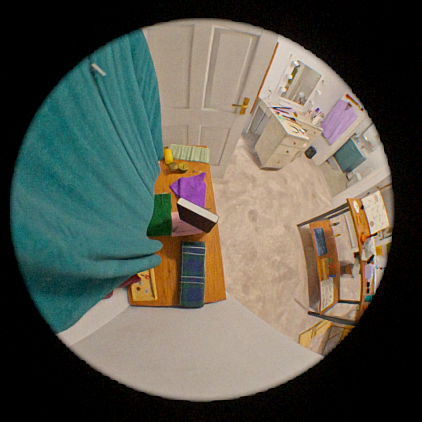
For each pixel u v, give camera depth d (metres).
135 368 0.130
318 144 1.958
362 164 1.786
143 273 0.567
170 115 0.855
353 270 0.961
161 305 0.526
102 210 0.195
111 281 0.214
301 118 1.410
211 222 0.489
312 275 1.346
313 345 0.908
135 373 0.114
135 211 0.348
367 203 0.761
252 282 1.287
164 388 0.088
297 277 1.331
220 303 0.570
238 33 0.286
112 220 0.226
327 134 1.626
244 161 1.882
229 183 1.705
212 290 0.576
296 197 1.760
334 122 1.378
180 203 0.486
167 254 0.619
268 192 1.725
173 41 0.342
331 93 1.019
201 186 0.759
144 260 0.258
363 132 1.429
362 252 0.616
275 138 1.379
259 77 0.553
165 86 0.631
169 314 0.466
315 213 1.703
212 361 0.177
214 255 0.640
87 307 0.122
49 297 0.066
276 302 1.209
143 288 0.541
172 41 0.341
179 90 0.671
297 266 1.383
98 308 0.300
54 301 0.070
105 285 0.188
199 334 0.305
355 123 0.955
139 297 0.521
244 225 1.517
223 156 1.333
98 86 0.111
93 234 0.116
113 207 0.236
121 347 0.196
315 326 1.038
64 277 0.100
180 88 0.658
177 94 0.699
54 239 0.053
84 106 0.101
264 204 1.648
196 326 0.359
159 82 0.597
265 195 1.701
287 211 1.651
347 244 1.572
